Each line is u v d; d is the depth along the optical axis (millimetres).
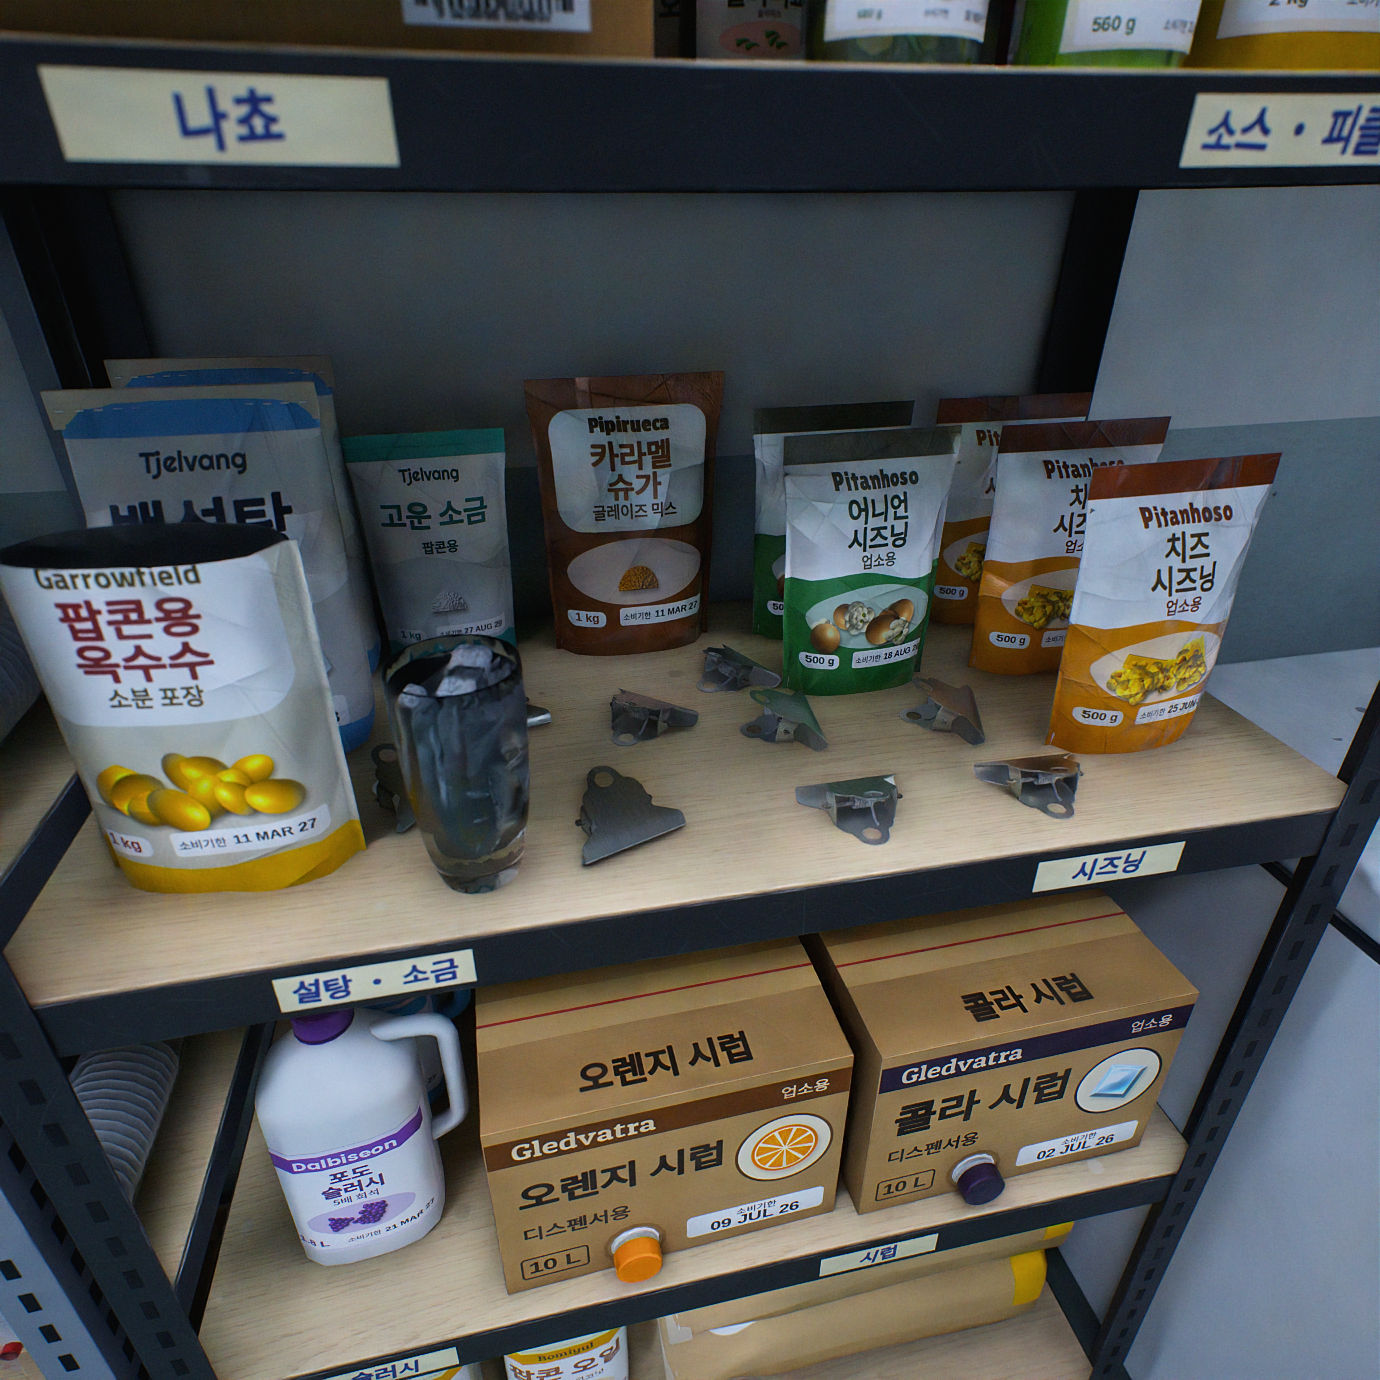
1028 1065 737
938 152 363
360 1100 665
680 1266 750
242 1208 795
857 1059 741
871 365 867
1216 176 391
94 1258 568
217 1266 753
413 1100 699
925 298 847
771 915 554
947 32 400
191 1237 777
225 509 574
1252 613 1122
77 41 295
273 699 492
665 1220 734
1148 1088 799
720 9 503
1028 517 719
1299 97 382
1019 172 373
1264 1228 853
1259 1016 720
